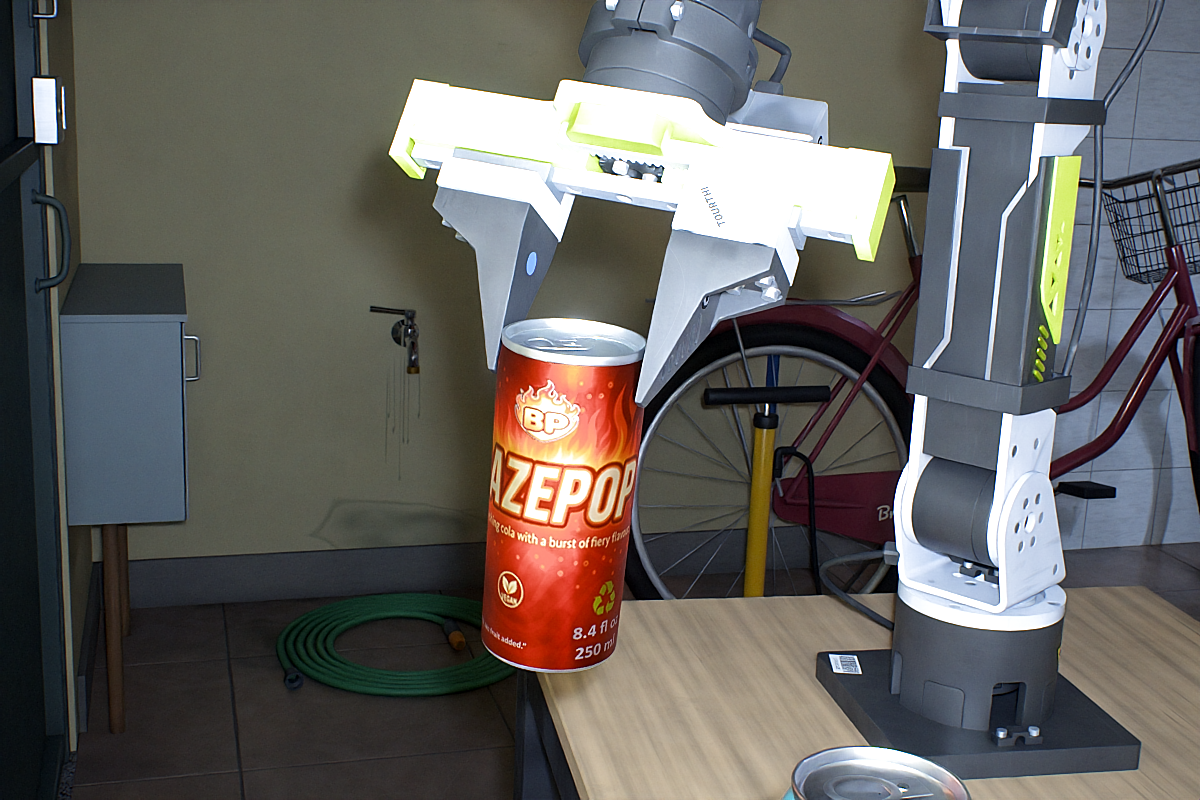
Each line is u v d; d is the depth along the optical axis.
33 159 1.955
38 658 2.097
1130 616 1.032
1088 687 0.907
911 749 0.780
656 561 3.243
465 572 3.119
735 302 0.523
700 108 0.507
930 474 0.802
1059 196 0.742
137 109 2.731
